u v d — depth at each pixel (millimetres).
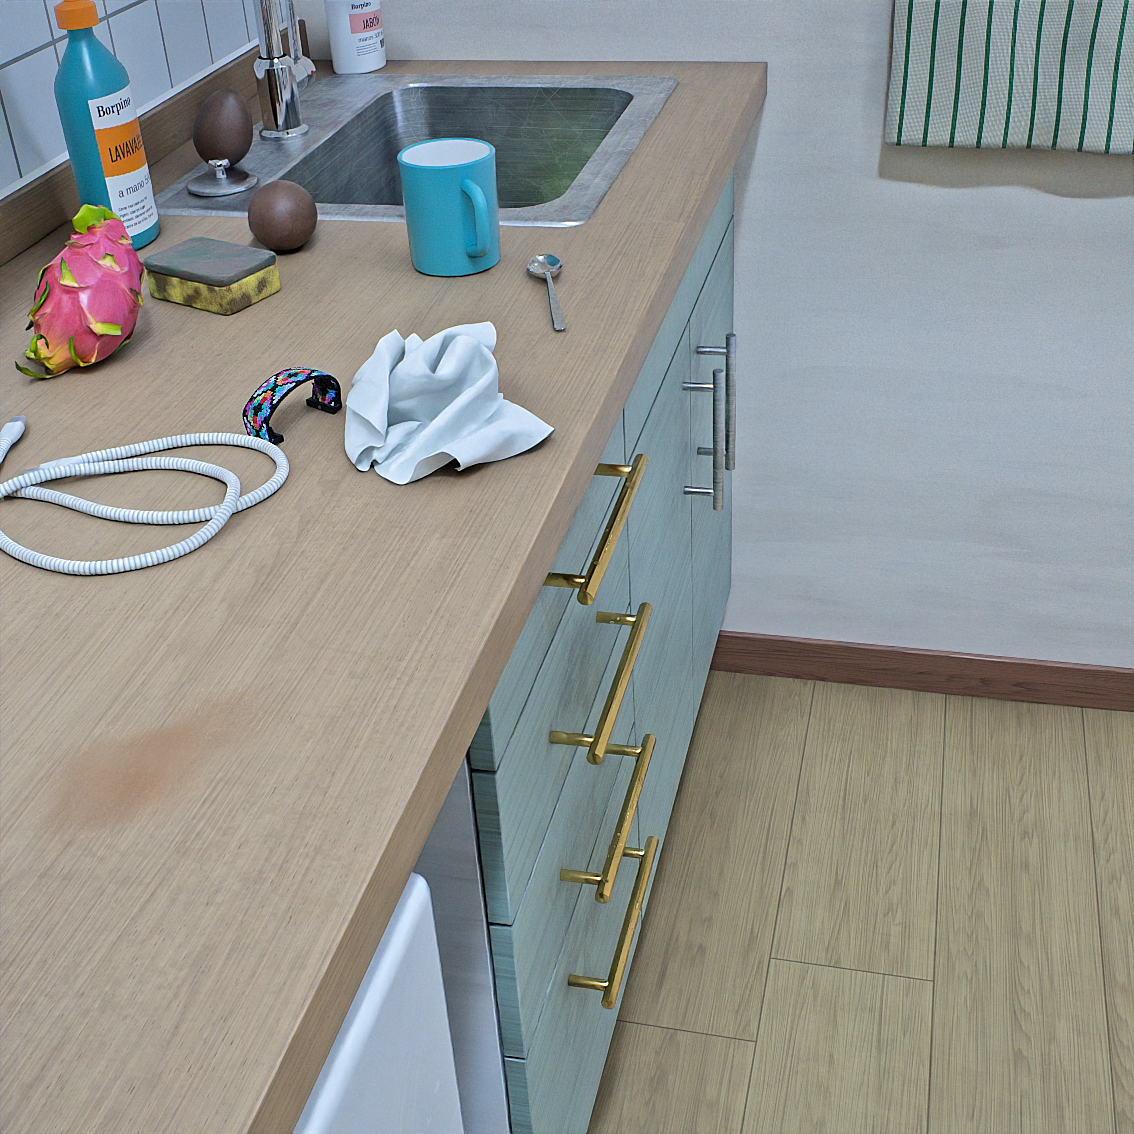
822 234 1846
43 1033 568
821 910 1811
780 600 2153
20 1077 551
